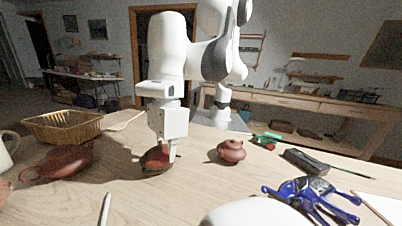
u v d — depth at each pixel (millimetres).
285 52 1953
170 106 288
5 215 219
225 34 305
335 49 1767
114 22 2718
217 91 849
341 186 371
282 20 1848
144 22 3775
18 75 4053
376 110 1394
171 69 263
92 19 2852
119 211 244
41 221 217
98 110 2723
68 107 2817
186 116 290
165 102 282
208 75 305
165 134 267
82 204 249
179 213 253
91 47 3131
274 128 1967
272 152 510
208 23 401
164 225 230
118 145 445
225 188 321
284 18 1835
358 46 1688
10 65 4001
